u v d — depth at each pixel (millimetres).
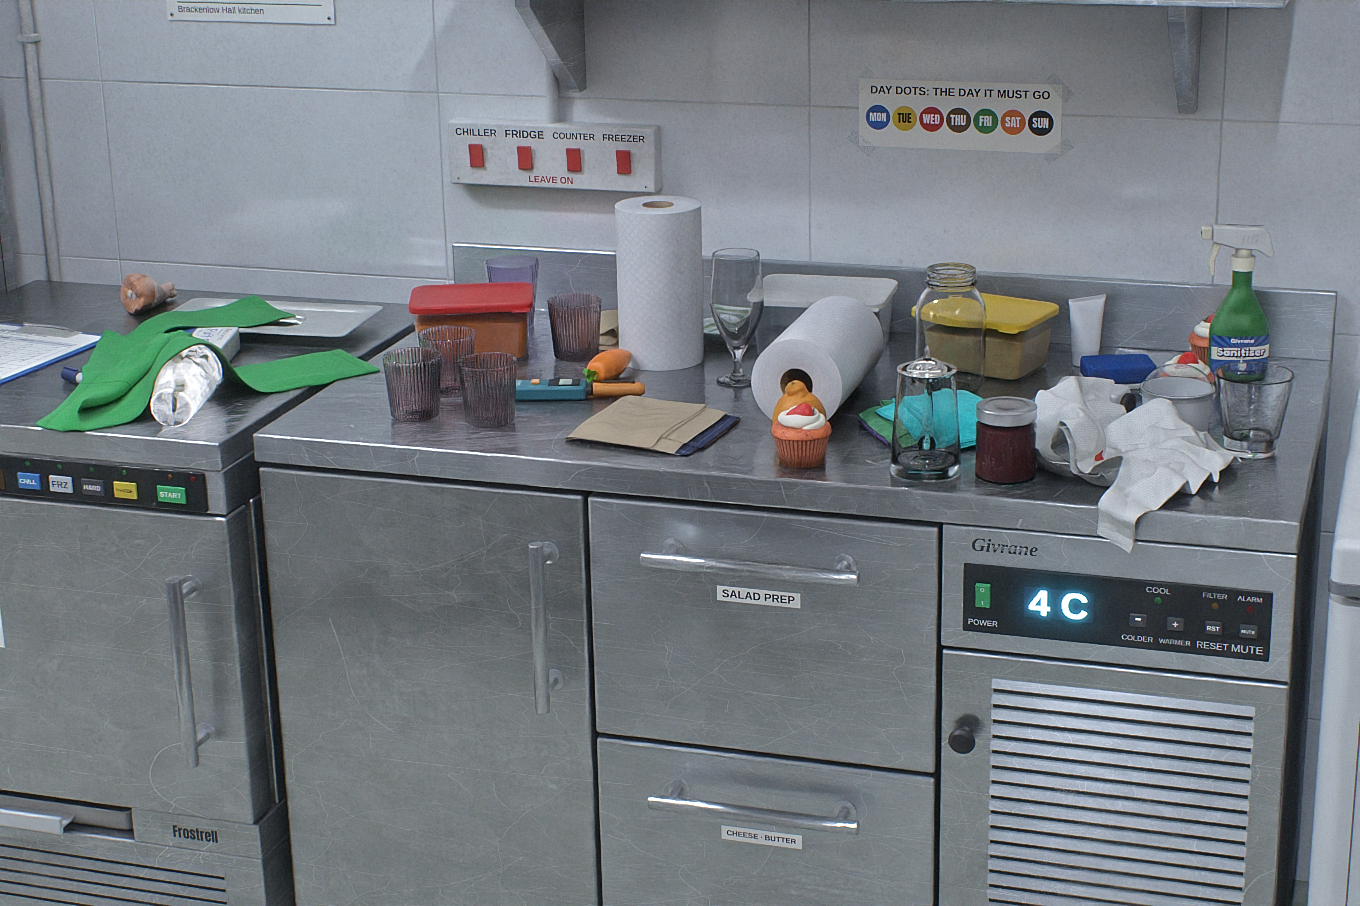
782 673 2967
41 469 3160
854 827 2944
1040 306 3296
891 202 3461
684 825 3082
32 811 3389
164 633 3186
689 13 3466
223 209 3814
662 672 3021
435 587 3087
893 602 2888
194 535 3121
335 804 3247
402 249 3736
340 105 3691
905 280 3471
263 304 3647
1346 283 3291
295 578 3151
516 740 3122
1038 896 2952
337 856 3274
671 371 3332
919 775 2958
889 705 2934
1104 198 3360
